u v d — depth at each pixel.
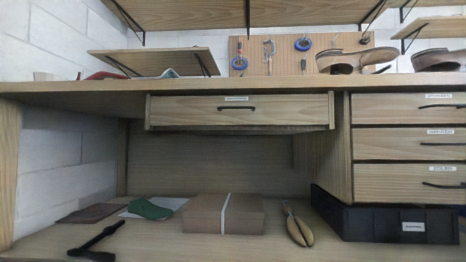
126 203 0.897
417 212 0.548
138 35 1.143
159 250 0.518
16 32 0.604
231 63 1.016
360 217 0.557
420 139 0.426
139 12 0.965
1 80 0.569
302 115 0.444
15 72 0.601
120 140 1.019
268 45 1.069
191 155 1.012
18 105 0.545
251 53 1.073
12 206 0.531
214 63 0.924
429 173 0.421
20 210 0.612
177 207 0.842
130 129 1.040
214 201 0.705
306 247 0.532
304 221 0.700
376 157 0.429
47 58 0.696
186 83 0.434
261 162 0.988
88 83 0.448
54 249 0.523
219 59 1.109
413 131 0.427
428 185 0.407
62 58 0.754
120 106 0.660
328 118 0.441
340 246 0.537
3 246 0.511
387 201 0.423
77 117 0.816
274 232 0.617
